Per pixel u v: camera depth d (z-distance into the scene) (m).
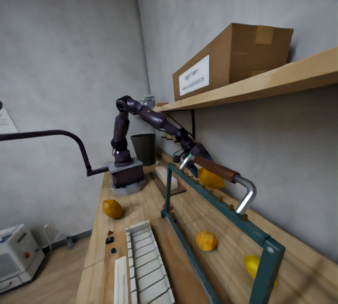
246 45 0.252
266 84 0.180
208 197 0.283
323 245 0.336
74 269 1.250
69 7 1.050
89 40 1.134
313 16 0.278
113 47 1.205
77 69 1.150
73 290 1.102
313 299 0.323
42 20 1.017
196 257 0.405
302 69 0.147
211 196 0.277
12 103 1.066
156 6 0.884
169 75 0.913
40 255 1.323
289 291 0.338
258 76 0.187
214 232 0.506
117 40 1.203
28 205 1.283
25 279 1.173
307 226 0.355
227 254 0.425
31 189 1.256
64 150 1.269
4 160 1.136
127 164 0.821
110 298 0.338
